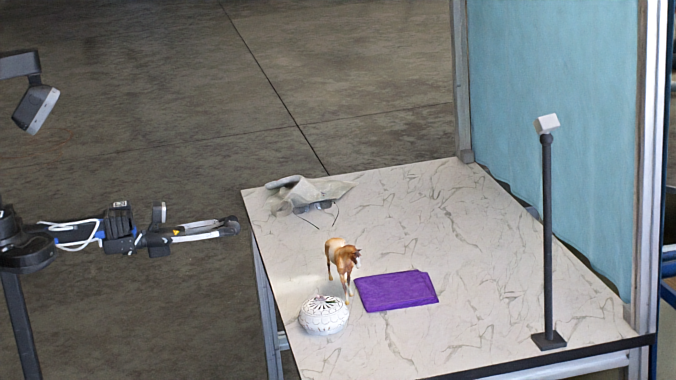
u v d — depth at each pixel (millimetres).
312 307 2202
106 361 3649
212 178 5429
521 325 2165
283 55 8079
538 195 2722
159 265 4409
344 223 2784
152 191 5316
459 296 2316
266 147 5859
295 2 10323
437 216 2775
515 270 2418
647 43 1853
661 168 1982
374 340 2158
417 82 6941
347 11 9617
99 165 5809
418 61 7506
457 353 2078
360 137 5886
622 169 2169
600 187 2284
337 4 10012
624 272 2200
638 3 1861
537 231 2622
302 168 5457
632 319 2101
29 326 2338
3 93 7674
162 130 6371
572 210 2480
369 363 2070
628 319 2126
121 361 3639
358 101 6616
